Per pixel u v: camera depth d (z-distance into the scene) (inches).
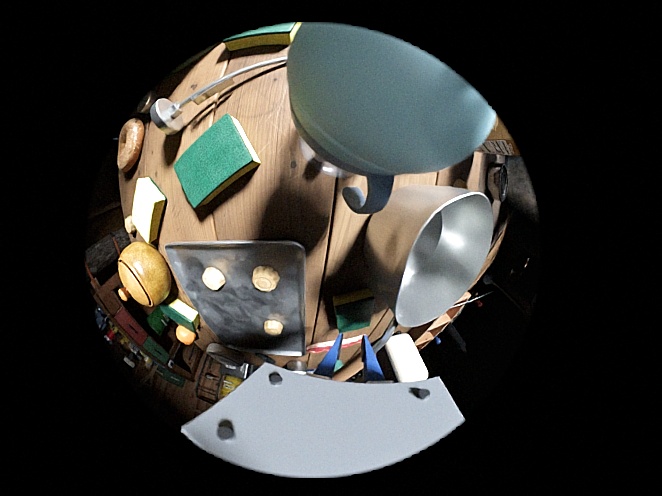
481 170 4.73
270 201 5.04
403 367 7.08
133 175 2.92
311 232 5.74
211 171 3.45
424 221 2.27
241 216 5.21
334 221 5.59
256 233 5.61
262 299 7.25
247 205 5.02
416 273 6.85
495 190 4.42
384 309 8.75
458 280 4.42
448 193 2.32
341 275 6.90
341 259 6.45
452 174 4.40
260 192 4.84
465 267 4.17
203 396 32.70
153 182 3.54
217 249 5.66
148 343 20.30
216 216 5.09
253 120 3.43
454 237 4.86
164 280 5.09
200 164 3.25
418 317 4.69
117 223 19.85
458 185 4.36
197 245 5.41
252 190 4.77
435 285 5.50
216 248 5.63
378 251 4.33
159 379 23.68
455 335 11.74
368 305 6.87
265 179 4.62
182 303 7.44
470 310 62.61
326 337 10.00
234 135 3.00
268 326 7.83
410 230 2.84
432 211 2.18
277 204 5.11
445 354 39.04
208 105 2.62
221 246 5.58
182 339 7.82
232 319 8.26
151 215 3.66
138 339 16.29
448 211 4.65
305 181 4.77
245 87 2.55
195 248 5.53
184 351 52.42
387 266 3.69
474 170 4.02
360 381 11.14
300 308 7.58
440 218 5.35
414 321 4.50
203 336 10.46
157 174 3.53
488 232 2.62
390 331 4.57
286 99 3.11
